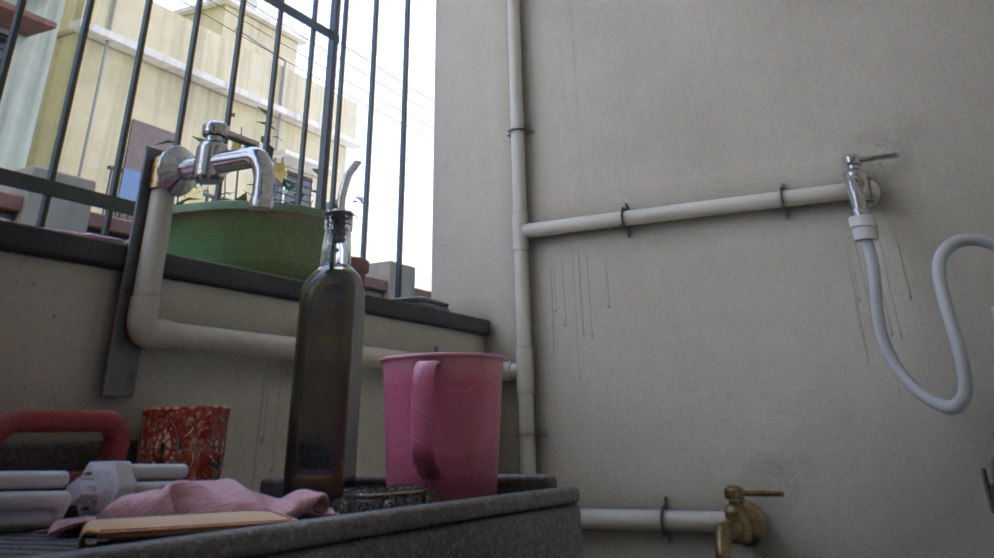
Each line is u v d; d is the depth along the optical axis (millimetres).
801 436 1327
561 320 1567
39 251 864
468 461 715
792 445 1328
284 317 1162
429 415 687
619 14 1763
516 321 1578
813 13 1577
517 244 1628
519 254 1621
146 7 1590
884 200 1402
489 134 1793
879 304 1253
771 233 1460
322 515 652
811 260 1416
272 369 1122
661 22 1712
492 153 1771
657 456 1408
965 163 1371
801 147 1493
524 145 1728
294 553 466
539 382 1542
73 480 736
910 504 1236
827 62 1531
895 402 1290
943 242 1243
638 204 1586
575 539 750
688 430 1402
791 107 1528
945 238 1343
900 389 1294
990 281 1295
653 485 1394
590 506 1425
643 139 1631
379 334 1337
